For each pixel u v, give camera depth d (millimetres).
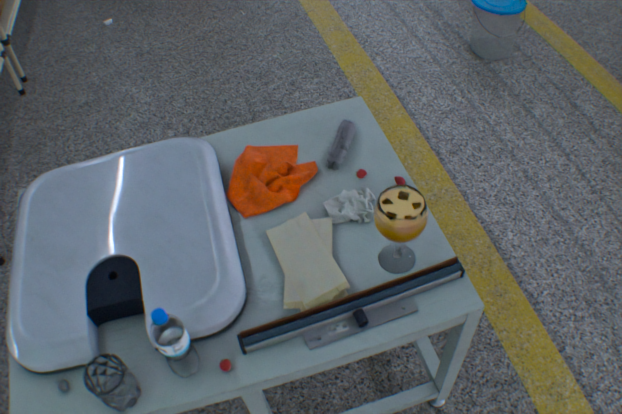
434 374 1439
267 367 1009
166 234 1146
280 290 1122
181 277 1075
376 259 1159
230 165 1373
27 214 1222
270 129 1453
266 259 1176
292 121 1469
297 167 1349
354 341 1035
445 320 1051
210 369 1011
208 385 989
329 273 1109
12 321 1023
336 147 1366
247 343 1014
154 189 1235
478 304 1068
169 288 1060
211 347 1042
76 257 1115
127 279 1079
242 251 1194
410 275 1076
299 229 1197
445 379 1334
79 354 988
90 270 1094
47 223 1191
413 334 1045
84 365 1008
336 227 1222
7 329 1023
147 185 1245
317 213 1252
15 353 989
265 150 1394
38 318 1025
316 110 1493
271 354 1027
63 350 984
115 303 1043
